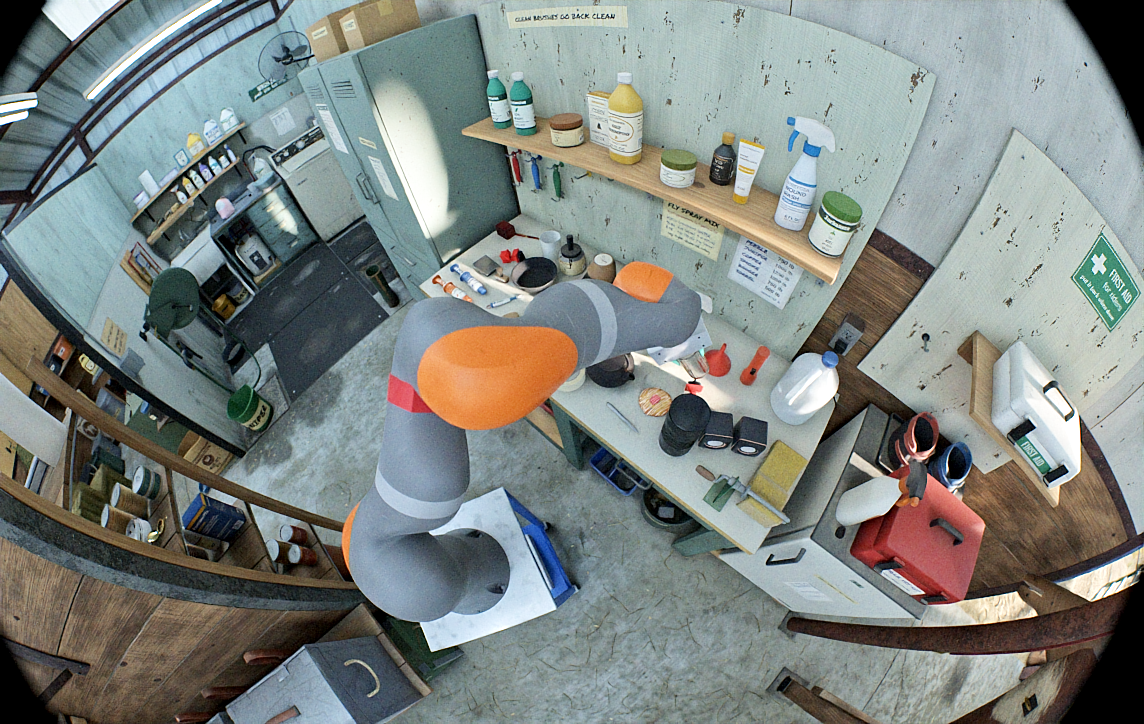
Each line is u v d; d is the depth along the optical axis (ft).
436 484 1.432
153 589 1.143
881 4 0.847
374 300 9.028
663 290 2.008
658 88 2.466
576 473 6.090
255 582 2.195
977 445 1.904
